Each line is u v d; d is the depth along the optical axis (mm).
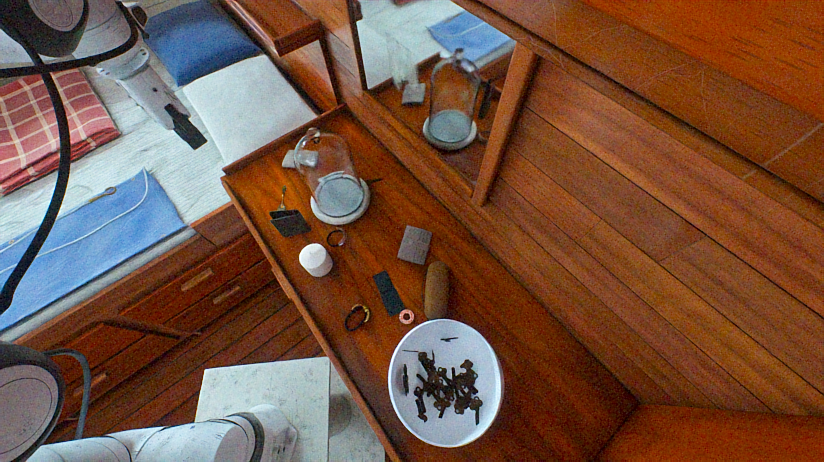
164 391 1511
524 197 602
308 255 785
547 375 716
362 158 1027
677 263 418
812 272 305
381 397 704
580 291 631
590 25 102
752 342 397
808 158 80
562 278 655
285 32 844
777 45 60
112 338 1188
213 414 787
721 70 69
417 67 619
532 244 673
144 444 448
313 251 790
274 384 815
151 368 1555
